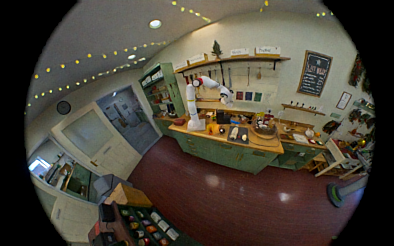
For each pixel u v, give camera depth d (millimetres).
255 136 810
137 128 3828
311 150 480
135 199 720
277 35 322
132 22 234
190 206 927
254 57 545
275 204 603
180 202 992
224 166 1429
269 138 689
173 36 721
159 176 1448
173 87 1401
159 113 1985
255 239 339
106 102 2509
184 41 827
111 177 833
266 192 806
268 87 766
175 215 810
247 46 587
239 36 541
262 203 703
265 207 638
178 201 1008
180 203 978
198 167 1528
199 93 1311
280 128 842
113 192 618
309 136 527
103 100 2258
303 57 290
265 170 1102
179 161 1726
